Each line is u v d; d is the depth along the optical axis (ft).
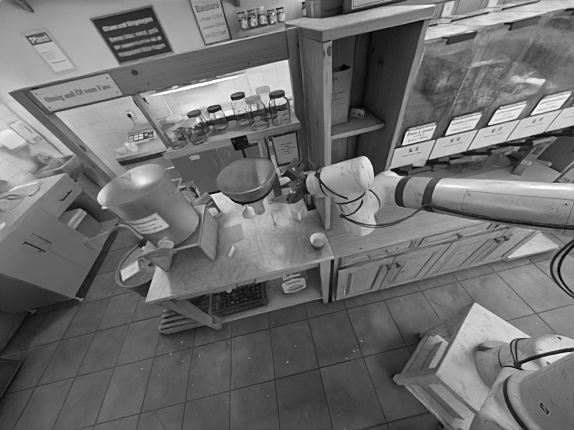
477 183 1.471
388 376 4.329
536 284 5.080
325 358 4.710
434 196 1.668
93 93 2.310
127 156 7.292
